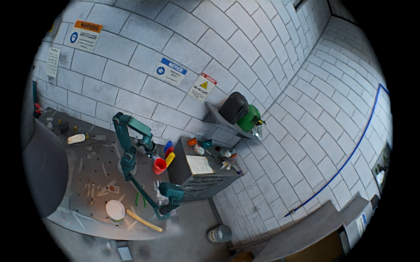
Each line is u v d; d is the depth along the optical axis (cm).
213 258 101.5
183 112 118.4
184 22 60.4
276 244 64.2
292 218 88.4
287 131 131.8
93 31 32.3
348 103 60.7
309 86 111.9
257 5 56.2
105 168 56.6
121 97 81.5
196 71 93.3
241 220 139.5
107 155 64.1
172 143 130.5
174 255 84.7
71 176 31.7
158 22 53.9
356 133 49.1
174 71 86.3
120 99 82.2
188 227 132.5
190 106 115.8
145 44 62.4
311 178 89.8
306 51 104.4
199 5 52.2
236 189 166.6
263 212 121.2
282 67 116.5
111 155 66.8
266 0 50.9
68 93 47.9
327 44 75.3
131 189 61.2
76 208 23.3
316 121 100.4
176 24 59.8
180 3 47.4
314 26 69.9
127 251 54.0
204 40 75.7
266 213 117.4
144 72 77.7
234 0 52.1
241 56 94.6
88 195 35.3
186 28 64.5
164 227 55.0
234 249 117.6
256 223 120.9
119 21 39.6
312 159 95.8
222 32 73.9
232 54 91.1
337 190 55.9
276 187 121.9
